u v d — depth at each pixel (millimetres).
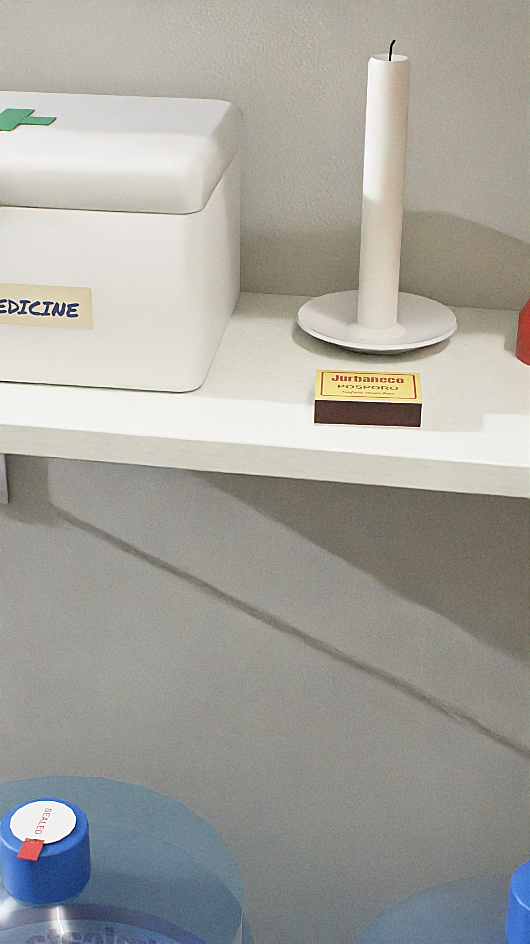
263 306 874
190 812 1084
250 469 713
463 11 805
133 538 988
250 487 957
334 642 999
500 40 809
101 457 724
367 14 814
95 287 734
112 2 834
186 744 1057
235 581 990
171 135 754
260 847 1088
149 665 1032
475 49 813
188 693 1037
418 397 720
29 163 711
